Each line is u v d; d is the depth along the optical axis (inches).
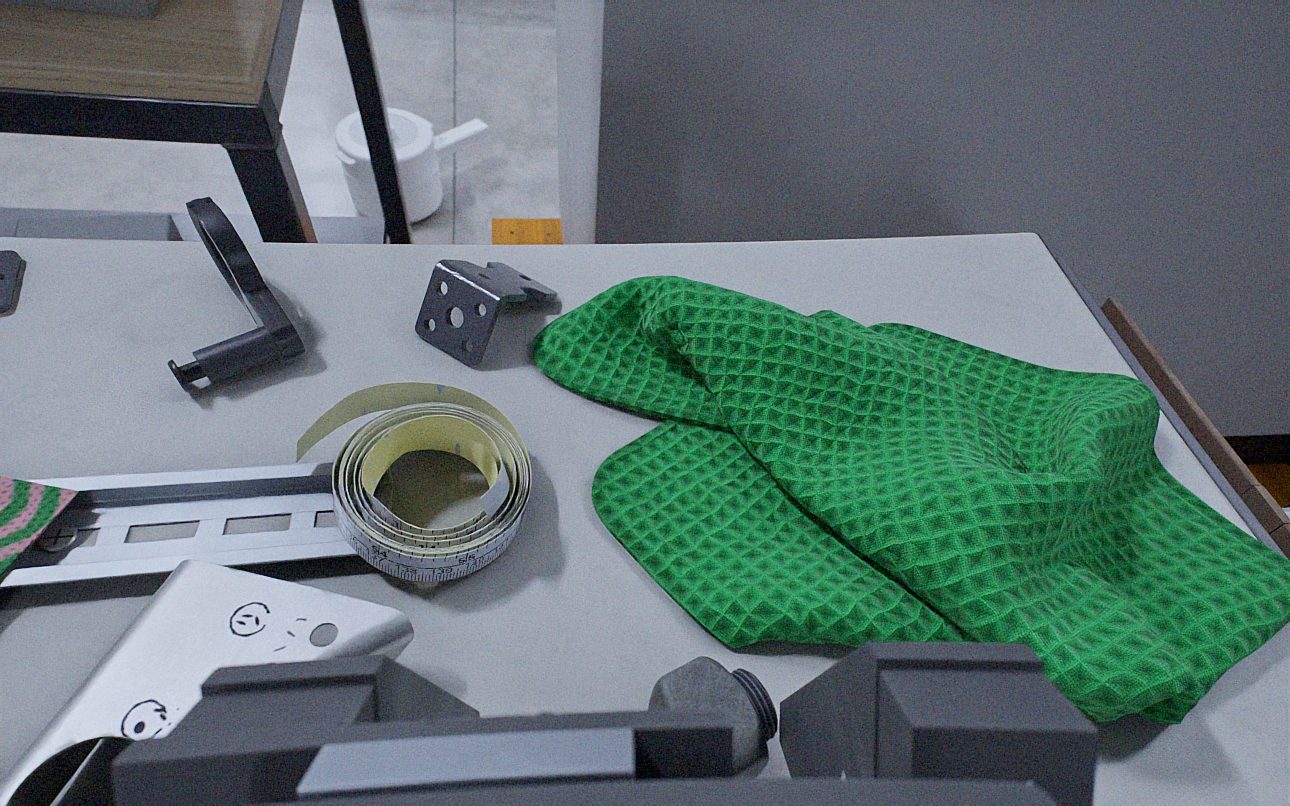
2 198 64.40
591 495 10.77
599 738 4.23
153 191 66.64
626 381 11.96
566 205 49.06
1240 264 37.53
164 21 22.99
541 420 11.56
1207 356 42.59
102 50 21.82
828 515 10.20
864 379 11.34
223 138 22.97
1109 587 9.74
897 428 11.13
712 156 29.23
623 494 10.74
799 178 30.48
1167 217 34.70
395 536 9.34
